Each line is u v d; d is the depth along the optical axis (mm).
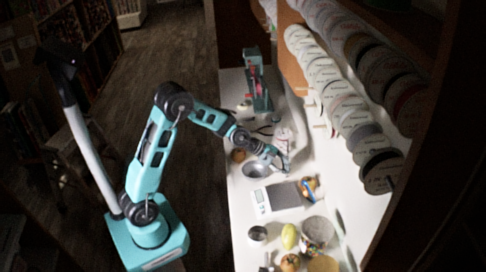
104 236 2148
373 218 739
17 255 1313
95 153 991
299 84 1243
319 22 686
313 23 768
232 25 3092
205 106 963
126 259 1030
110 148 2196
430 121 293
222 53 3283
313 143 1283
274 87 1881
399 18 385
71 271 1680
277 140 1487
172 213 1196
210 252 2035
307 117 1336
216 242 2098
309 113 1295
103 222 2253
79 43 3277
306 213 1144
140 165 925
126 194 986
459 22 221
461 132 309
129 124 3281
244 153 1362
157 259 1053
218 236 2138
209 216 2282
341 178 972
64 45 775
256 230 1089
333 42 626
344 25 603
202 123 985
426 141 311
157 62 4513
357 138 585
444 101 277
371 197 747
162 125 882
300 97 1420
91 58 3754
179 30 5627
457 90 270
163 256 1063
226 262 1969
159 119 880
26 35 2243
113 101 3705
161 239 1071
